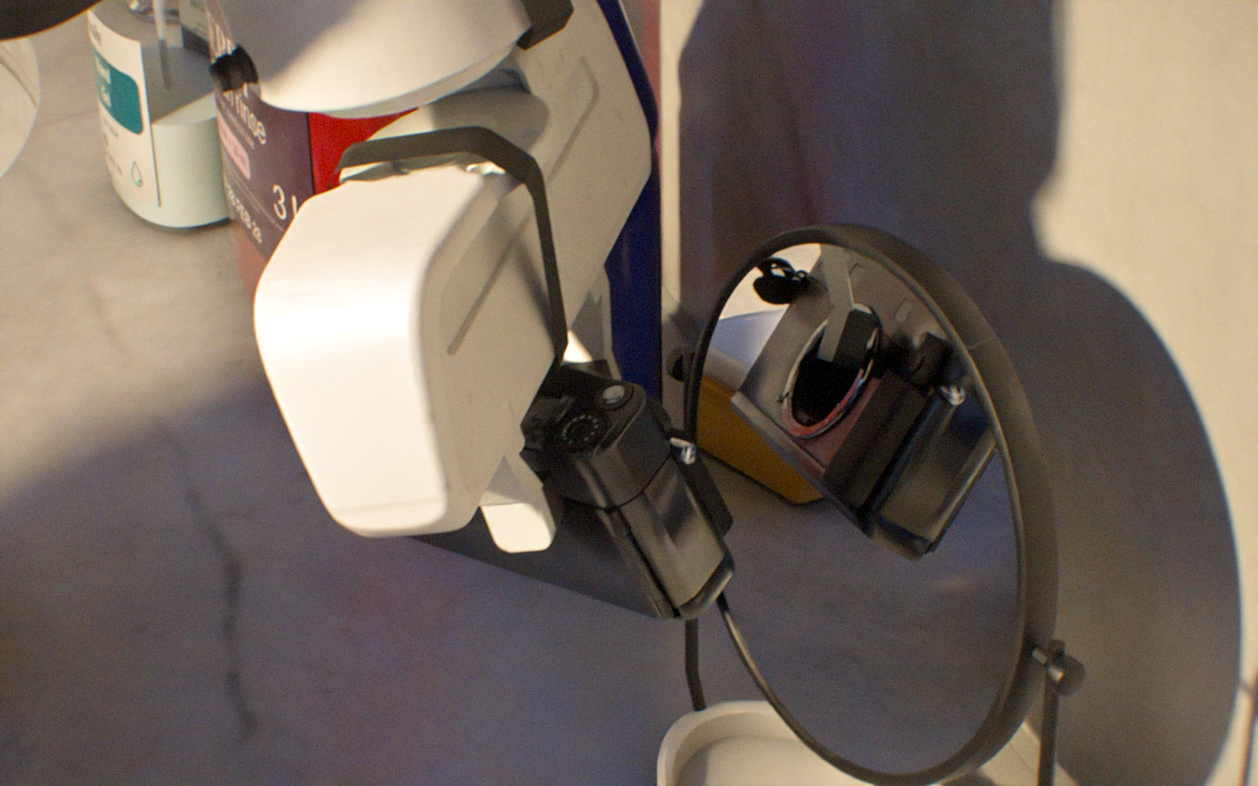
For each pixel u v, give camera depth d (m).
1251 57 0.784
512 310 0.805
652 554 0.857
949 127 0.971
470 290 0.788
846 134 1.053
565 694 1.052
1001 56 0.923
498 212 0.808
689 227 1.232
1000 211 0.948
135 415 1.211
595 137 0.870
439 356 0.748
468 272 0.788
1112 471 0.914
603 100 0.878
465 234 0.760
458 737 1.033
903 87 0.998
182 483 1.169
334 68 0.757
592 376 0.851
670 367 0.943
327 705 1.049
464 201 0.764
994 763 1.015
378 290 0.743
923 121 0.989
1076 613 0.961
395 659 1.071
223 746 1.031
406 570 1.117
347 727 1.039
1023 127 0.920
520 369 0.806
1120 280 0.881
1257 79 0.783
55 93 1.458
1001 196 0.945
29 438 1.198
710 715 1.012
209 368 1.240
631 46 1.050
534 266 0.821
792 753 1.009
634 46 1.054
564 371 0.857
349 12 0.747
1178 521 0.880
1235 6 0.786
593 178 0.865
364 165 0.821
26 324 1.274
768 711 1.014
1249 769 0.873
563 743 1.029
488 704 1.048
